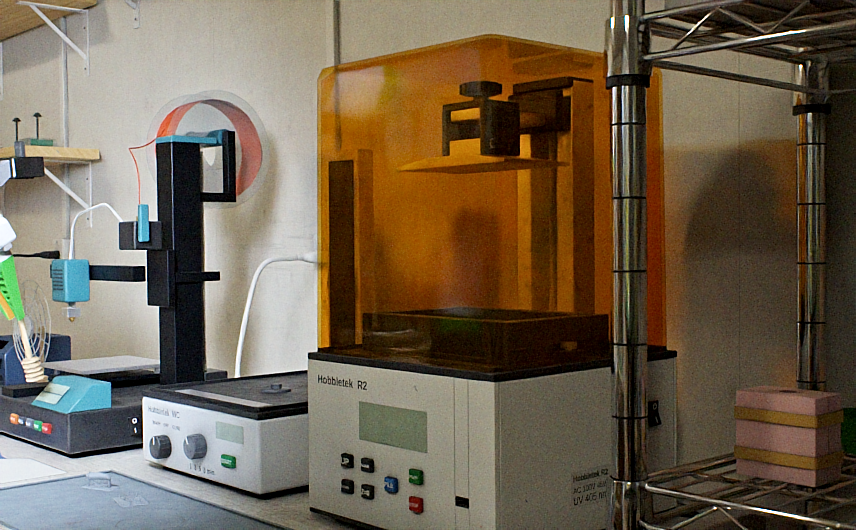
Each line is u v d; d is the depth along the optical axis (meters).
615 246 0.742
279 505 1.008
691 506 0.781
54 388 1.286
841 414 0.735
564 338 0.872
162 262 1.306
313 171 1.486
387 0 1.360
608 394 0.870
